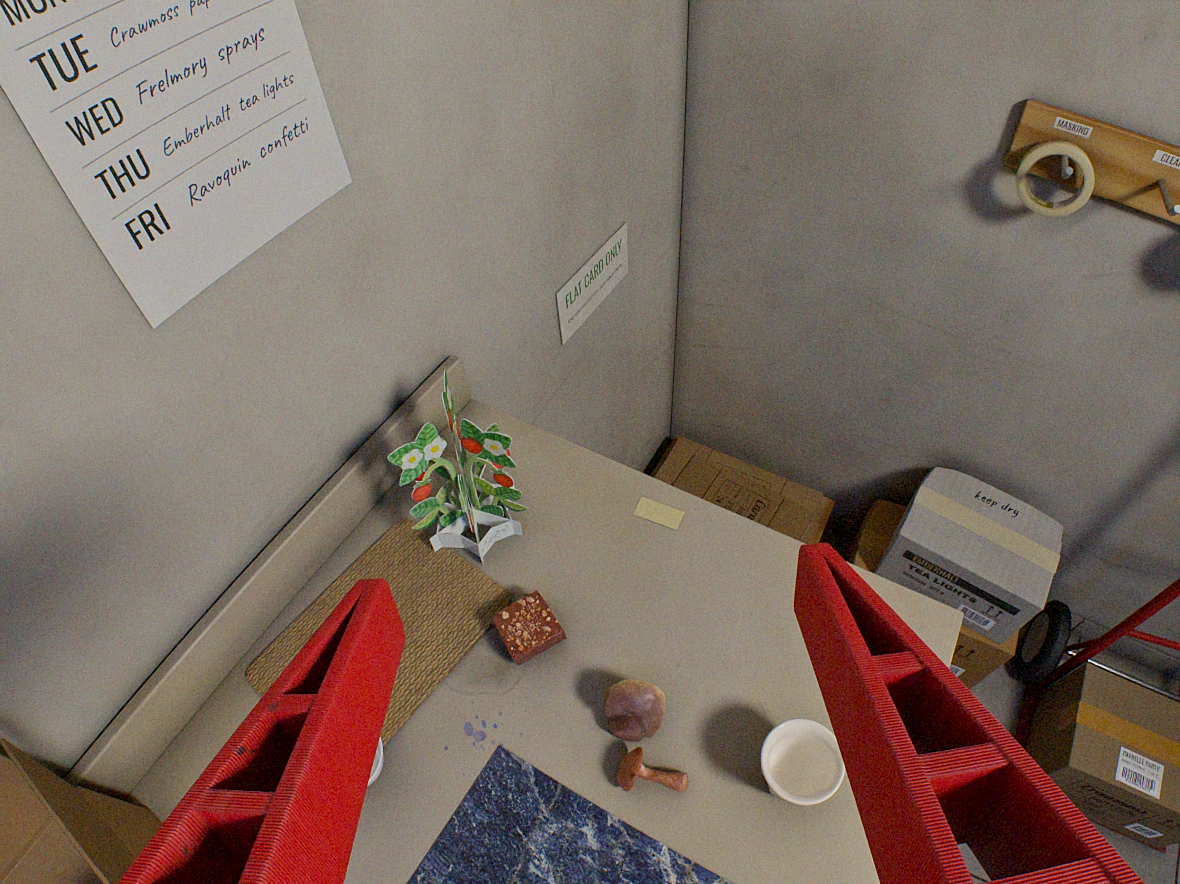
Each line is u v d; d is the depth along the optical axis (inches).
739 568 24.86
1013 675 54.37
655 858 18.65
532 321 35.09
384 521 27.17
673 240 48.74
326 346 22.81
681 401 63.98
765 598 24.00
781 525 56.68
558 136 30.31
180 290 16.84
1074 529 48.05
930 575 47.12
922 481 51.63
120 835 15.99
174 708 21.02
